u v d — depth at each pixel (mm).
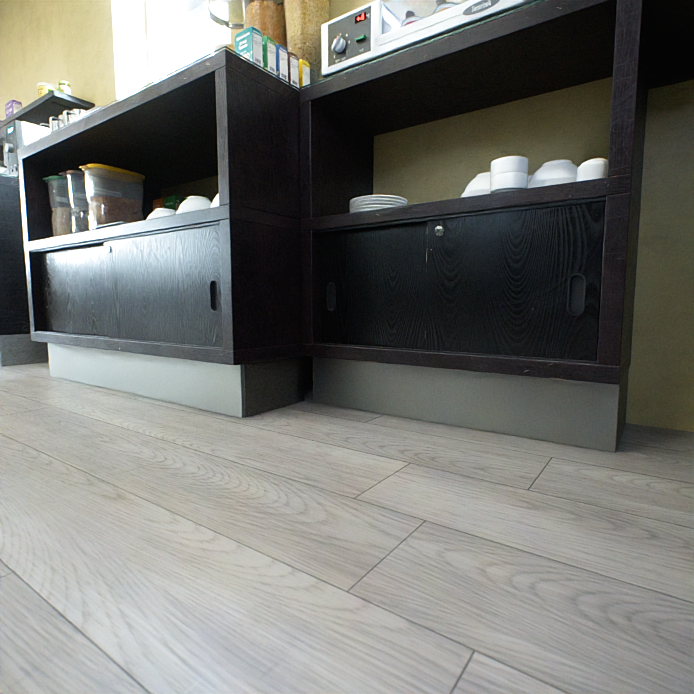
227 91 1051
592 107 1125
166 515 646
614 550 556
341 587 484
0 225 2085
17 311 2159
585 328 893
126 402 1370
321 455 899
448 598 466
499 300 986
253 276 1150
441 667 378
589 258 879
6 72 3121
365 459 876
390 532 599
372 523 623
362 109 1280
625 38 807
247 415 1200
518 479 778
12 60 3049
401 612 445
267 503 685
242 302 1125
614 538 584
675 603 458
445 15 987
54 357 1817
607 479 778
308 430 1073
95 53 2438
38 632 418
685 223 1038
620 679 366
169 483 760
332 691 355
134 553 549
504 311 982
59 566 522
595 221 868
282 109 1199
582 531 602
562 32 914
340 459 876
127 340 1403
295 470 819
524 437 1014
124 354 1501
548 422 981
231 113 1064
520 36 928
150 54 2459
